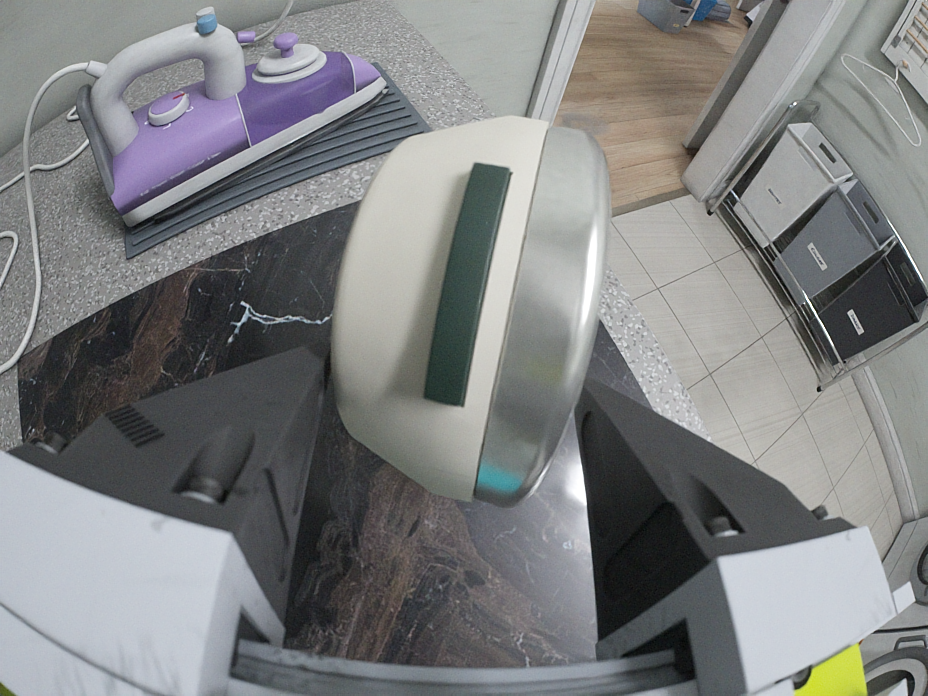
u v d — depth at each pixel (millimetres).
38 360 233
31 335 239
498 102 762
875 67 802
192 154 256
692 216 1612
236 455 60
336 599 212
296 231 297
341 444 246
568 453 259
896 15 564
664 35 2348
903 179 917
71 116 329
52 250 269
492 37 613
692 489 69
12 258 258
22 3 175
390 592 217
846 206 1037
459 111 365
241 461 59
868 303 1077
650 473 70
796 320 1492
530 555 233
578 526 242
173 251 281
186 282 272
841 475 1249
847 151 1115
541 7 583
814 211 1387
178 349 254
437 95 372
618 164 1665
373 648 203
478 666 205
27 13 193
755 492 67
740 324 1437
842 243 1110
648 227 1547
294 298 277
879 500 1221
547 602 223
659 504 65
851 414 1360
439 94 373
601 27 2217
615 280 312
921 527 1009
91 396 232
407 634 209
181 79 362
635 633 61
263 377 81
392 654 203
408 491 240
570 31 638
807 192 1174
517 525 239
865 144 1021
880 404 1296
